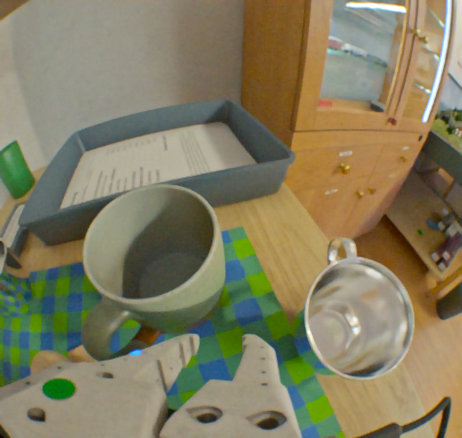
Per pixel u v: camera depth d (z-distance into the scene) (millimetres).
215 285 104
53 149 467
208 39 531
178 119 365
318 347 121
